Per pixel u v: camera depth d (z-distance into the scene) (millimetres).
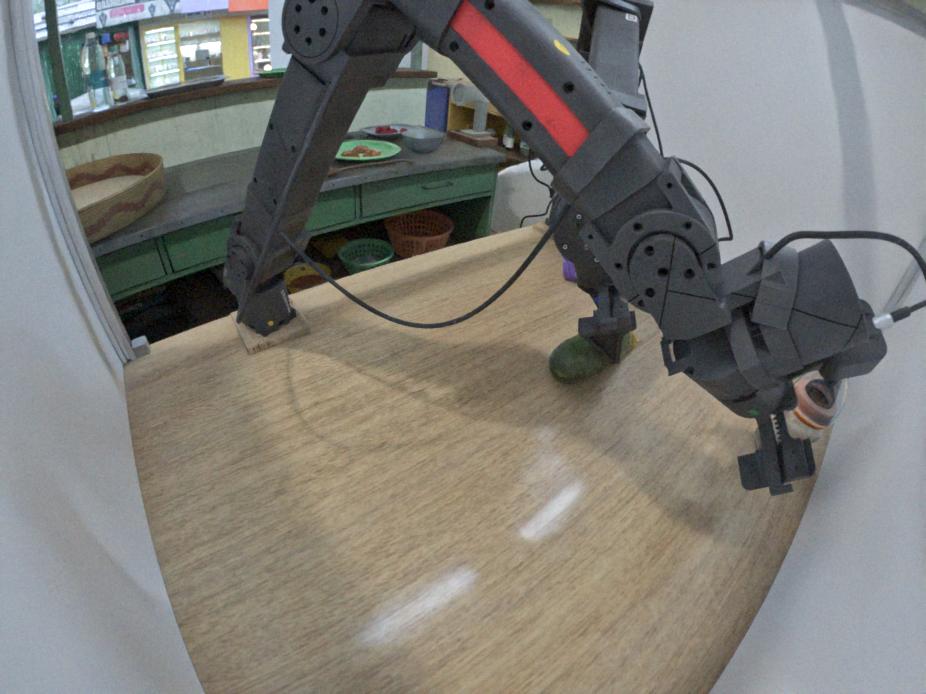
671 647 248
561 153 195
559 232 335
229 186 1065
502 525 330
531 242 740
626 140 172
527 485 362
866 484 235
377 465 366
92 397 278
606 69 338
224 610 250
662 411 442
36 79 212
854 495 245
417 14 185
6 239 176
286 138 282
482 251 694
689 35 518
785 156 486
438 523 328
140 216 886
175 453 347
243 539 296
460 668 240
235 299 1414
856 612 138
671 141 637
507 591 287
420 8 182
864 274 442
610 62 341
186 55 9195
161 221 879
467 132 1560
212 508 312
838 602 163
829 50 354
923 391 215
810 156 453
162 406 387
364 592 278
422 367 468
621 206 197
